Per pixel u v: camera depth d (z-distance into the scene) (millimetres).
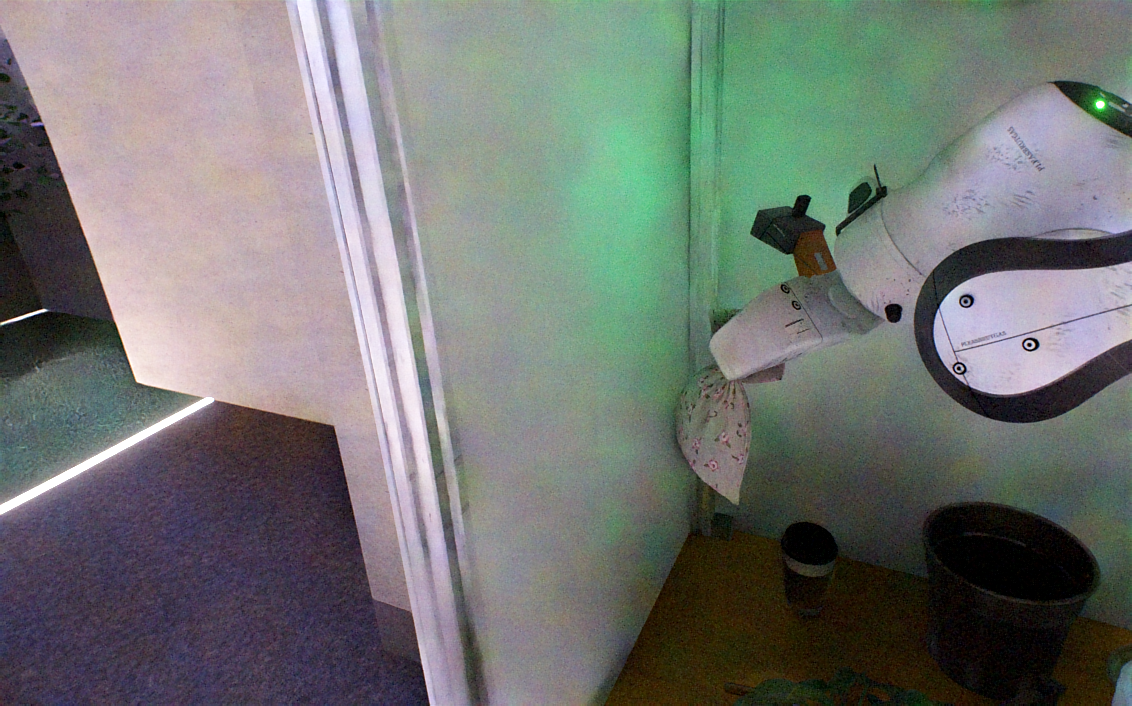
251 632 1956
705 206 858
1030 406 371
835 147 797
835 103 780
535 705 641
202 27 2004
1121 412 775
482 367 490
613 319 694
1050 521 806
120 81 2239
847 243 524
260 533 2349
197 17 1997
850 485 952
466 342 468
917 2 713
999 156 430
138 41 2135
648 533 883
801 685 597
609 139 632
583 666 736
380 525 1659
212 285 2438
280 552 2254
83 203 2577
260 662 1859
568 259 589
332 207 355
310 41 321
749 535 1053
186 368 2702
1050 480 835
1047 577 811
